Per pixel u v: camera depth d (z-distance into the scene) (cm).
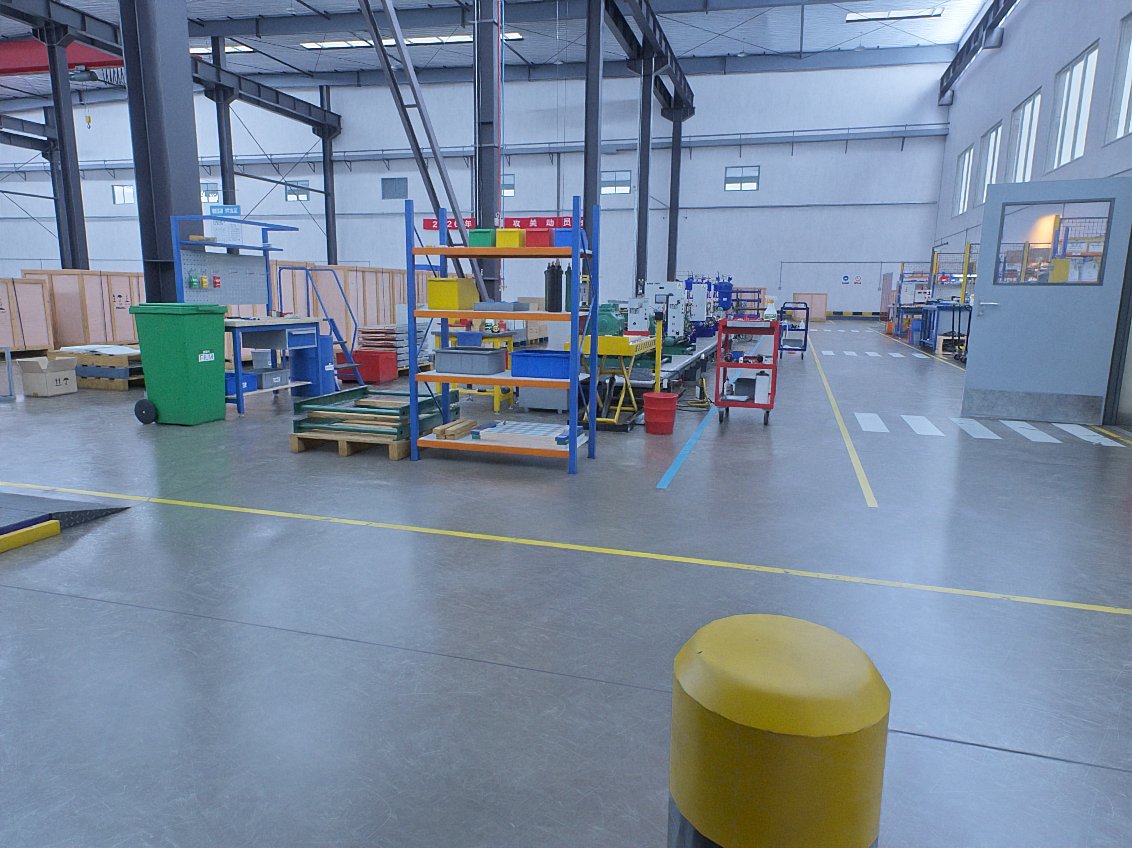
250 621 245.5
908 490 421.8
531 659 222.3
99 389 782.5
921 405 749.8
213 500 383.5
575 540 328.8
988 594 276.4
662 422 574.2
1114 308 625.4
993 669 221.2
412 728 186.9
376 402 561.1
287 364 1064.9
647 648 230.2
